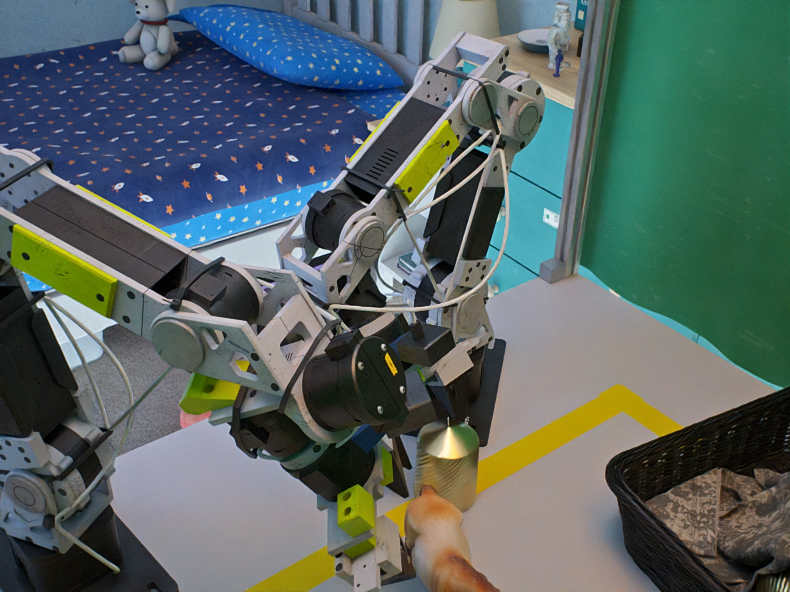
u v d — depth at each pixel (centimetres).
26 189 69.7
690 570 82.1
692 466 99.2
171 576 91.1
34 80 268.1
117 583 89.1
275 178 227.7
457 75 91.3
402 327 96.8
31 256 64.1
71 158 220.8
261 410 63.9
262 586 90.2
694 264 123.8
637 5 117.5
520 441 108.4
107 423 83.1
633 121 123.5
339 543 68.7
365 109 261.2
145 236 67.3
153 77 272.8
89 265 63.0
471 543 95.3
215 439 107.9
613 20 118.3
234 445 107.1
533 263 191.3
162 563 92.5
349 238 86.0
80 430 82.1
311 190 241.8
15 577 89.6
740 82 108.8
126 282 62.9
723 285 120.9
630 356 122.9
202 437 108.1
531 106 96.9
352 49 264.9
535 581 91.3
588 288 136.9
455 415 99.3
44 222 64.9
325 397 62.2
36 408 77.6
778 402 101.7
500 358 120.3
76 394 81.4
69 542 84.0
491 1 221.4
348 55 261.2
